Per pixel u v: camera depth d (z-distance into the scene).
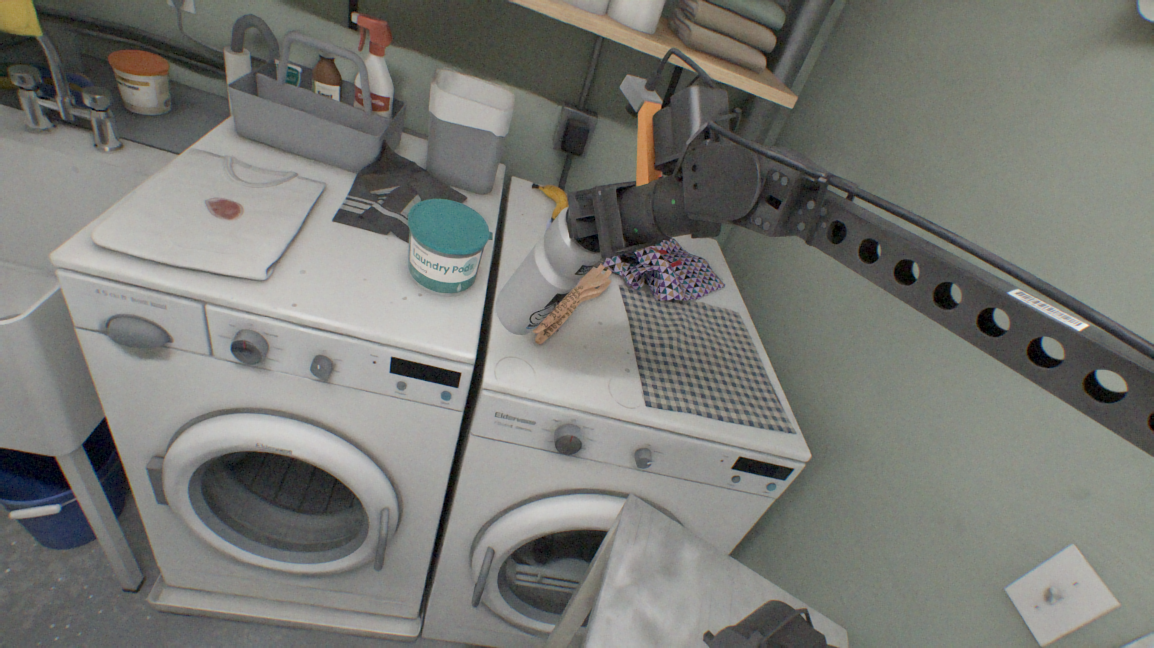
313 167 1.142
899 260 0.336
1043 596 0.677
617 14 1.096
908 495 0.901
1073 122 0.756
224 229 0.898
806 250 1.314
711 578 0.683
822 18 1.277
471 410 1.066
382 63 1.188
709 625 0.636
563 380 0.917
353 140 1.125
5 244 1.194
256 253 0.868
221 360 0.883
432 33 1.382
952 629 0.786
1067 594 0.652
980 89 0.916
